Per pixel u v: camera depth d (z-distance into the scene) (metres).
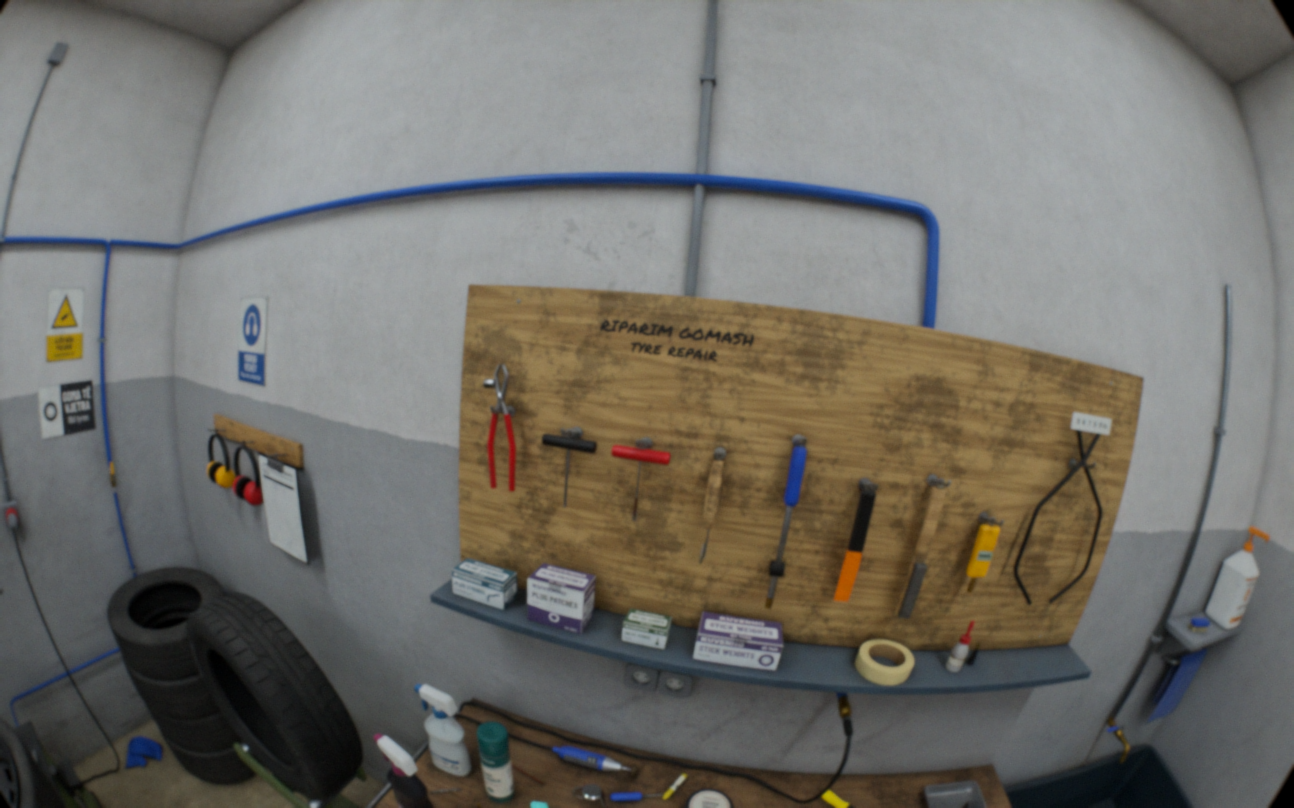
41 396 0.639
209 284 1.200
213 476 1.173
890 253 0.730
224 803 0.798
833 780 0.646
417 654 1.100
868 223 0.733
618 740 0.979
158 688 0.773
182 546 1.390
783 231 0.771
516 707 1.039
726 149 0.774
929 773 0.788
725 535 0.807
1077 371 0.612
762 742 0.892
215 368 1.221
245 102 1.098
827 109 0.719
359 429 1.043
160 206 1.100
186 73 0.947
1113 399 0.591
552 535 0.886
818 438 0.751
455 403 0.961
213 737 0.908
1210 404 0.520
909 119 0.682
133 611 0.971
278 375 1.113
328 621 1.194
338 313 1.024
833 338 0.727
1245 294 0.421
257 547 1.260
